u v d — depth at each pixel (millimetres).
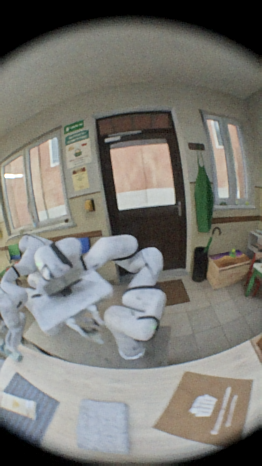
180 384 289
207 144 1367
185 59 489
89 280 333
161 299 454
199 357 860
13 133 1230
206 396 209
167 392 270
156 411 203
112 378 351
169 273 2225
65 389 277
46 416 138
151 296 462
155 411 204
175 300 1649
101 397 266
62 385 291
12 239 1942
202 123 1244
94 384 320
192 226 1810
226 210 1695
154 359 476
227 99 968
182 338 1121
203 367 329
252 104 796
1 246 2042
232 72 450
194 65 553
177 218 1983
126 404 236
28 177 1638
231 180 1586
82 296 295
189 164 1506
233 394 171
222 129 1283
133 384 322
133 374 366
